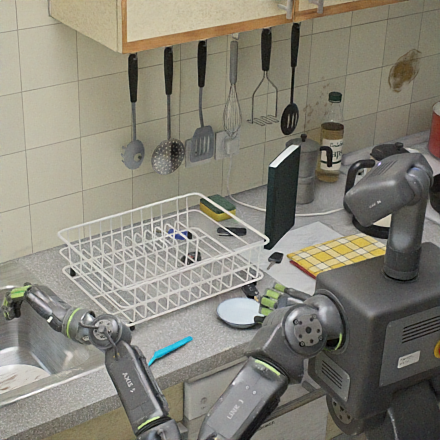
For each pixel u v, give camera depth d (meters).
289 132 2.775
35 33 2.249
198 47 2.472
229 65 2.630
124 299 2.316
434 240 2.621
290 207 2.610
